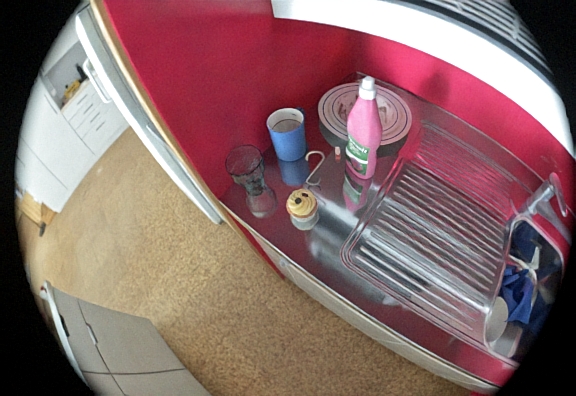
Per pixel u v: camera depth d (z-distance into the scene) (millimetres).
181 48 274
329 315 1139
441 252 399
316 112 631
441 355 285
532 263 410
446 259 389
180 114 338
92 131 1922
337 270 407
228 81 382
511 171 452
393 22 248
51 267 1428
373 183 492
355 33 602
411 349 505
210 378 979
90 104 1747
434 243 410
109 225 1623
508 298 344
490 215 415
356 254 427
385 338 636
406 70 594
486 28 146
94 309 672
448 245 403
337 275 402
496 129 485
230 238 1449
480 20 120
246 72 403
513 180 442
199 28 276
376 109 364
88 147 1961
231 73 377
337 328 1094
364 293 377
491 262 360
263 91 468
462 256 384
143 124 751
